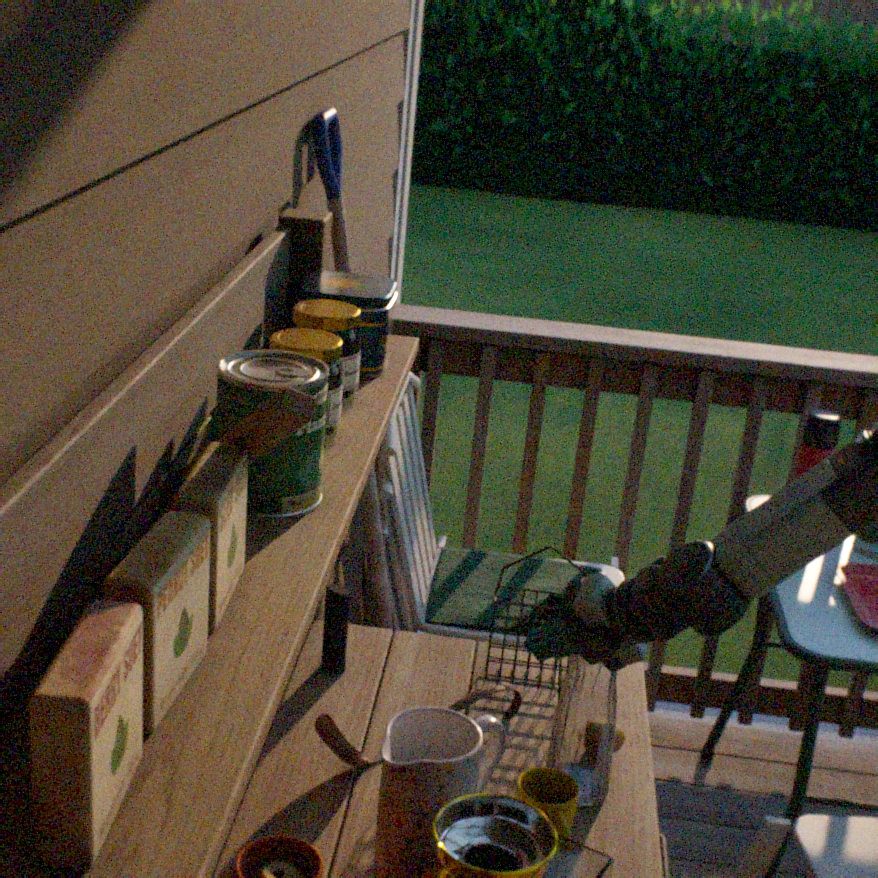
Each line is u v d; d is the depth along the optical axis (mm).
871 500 1200
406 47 2855
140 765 823
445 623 2560
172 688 876
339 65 2061
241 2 1389
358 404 1478
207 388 1301
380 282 1600
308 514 1192
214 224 1367
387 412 1462
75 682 699
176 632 867
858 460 1198
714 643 3215
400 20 2674
